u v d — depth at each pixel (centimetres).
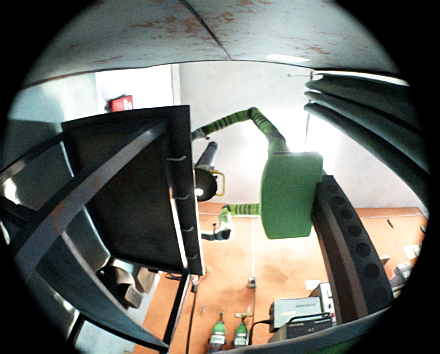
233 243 269.6
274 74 229.8
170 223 92.3
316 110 126.7
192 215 87.4
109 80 107.9
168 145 68.7
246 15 29.4
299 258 236.1
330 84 99.1
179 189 81.0
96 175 31.6
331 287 58.4
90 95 92.9
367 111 62.5
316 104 143.4
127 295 65.8
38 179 62.6
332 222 66.2
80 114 88.0
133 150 44.9
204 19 32.9
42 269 42.0
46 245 18.7
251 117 130.8
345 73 203.6
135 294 70.9
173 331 74.6
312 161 80.4
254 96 251.2
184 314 175.7
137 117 66.9
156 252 107.6
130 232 101.9
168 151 69.2
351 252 48.4
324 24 25.1
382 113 64.3
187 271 106.5
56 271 35.1
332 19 20.9
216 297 195.8
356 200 308.3
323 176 89.5
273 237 107.0
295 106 248.1
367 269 40.7
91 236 104.1
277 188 90.1
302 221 98.4
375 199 299.3
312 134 264.3
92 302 41.3
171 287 206.8
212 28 41.5
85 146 76.6
